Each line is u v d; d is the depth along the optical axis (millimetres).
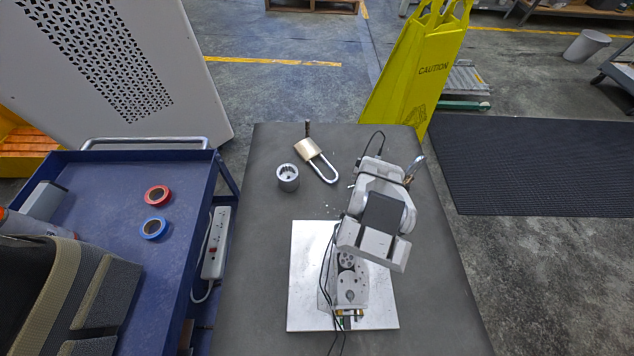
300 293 352
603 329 1030
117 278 405
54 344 311
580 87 2161
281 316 346
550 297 1092
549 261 1191
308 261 380
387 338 341
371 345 335
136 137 657
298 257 382
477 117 1800
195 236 502
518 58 2405
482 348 345
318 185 483
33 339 289
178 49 907
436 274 397
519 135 1712
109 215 555
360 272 361
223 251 762
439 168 1497
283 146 539
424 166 542
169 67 922
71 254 348
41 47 645
